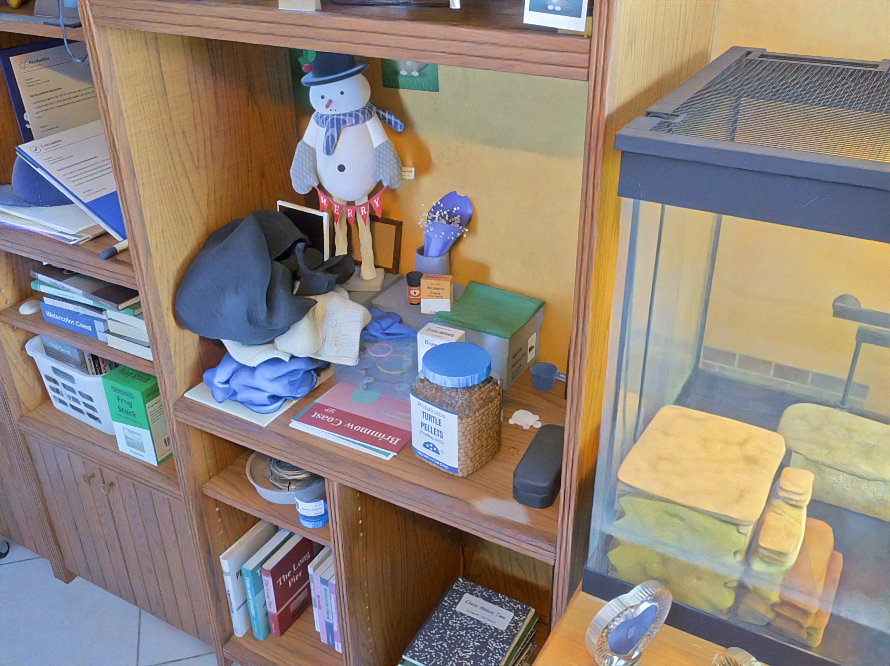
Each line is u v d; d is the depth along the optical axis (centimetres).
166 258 153.8
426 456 144.3
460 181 168.6
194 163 154.2
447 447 139.8
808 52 127.7
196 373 167.9
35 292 195.6
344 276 159.1
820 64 112.3
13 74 177.8
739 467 111.7
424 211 176.3
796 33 127.4
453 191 170.1
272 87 167.2
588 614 116.1
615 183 104.1
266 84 165.6
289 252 162.4
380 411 158.0
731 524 105.8
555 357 175.8
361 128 160.4
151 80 141.5
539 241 165.6
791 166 80.0
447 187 170.8
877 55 123.4
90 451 187.9
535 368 167.4
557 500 137.7
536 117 154.5
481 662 179.1
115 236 162.9
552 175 158.0
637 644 106.5
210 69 152.2
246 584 190.3
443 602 192.3
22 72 179.1
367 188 166.8
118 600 219.7
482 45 98.9
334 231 188.0
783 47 129.1
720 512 104.6
